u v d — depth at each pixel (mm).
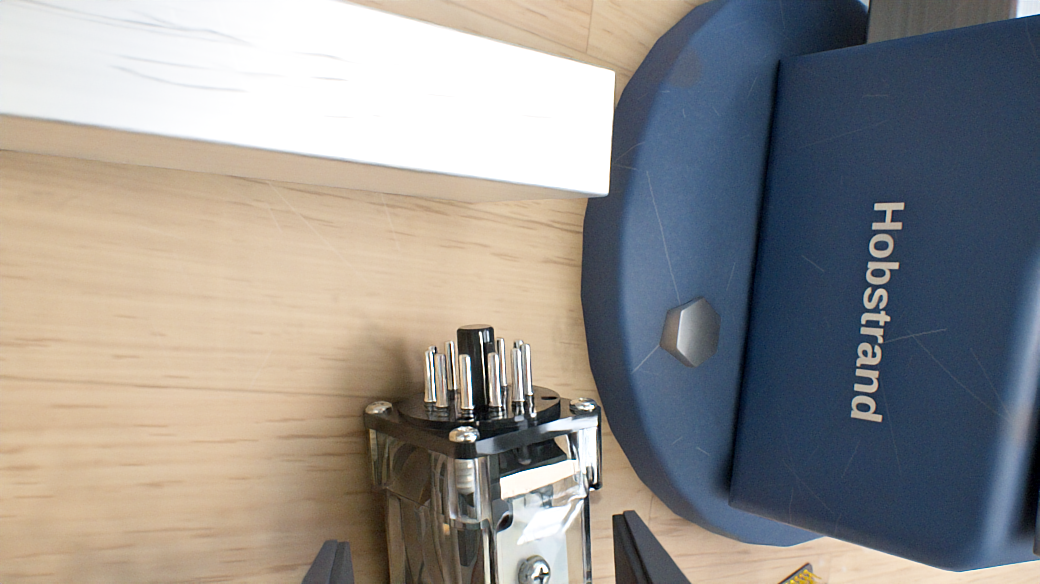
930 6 233
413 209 203
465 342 187
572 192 173
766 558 291
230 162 153
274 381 185
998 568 395
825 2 265
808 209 230
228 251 178
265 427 184
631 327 226
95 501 165
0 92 113
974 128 200
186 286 173
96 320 163
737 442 240
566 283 232
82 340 162
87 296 162
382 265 199
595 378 239
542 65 166
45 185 157
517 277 222
